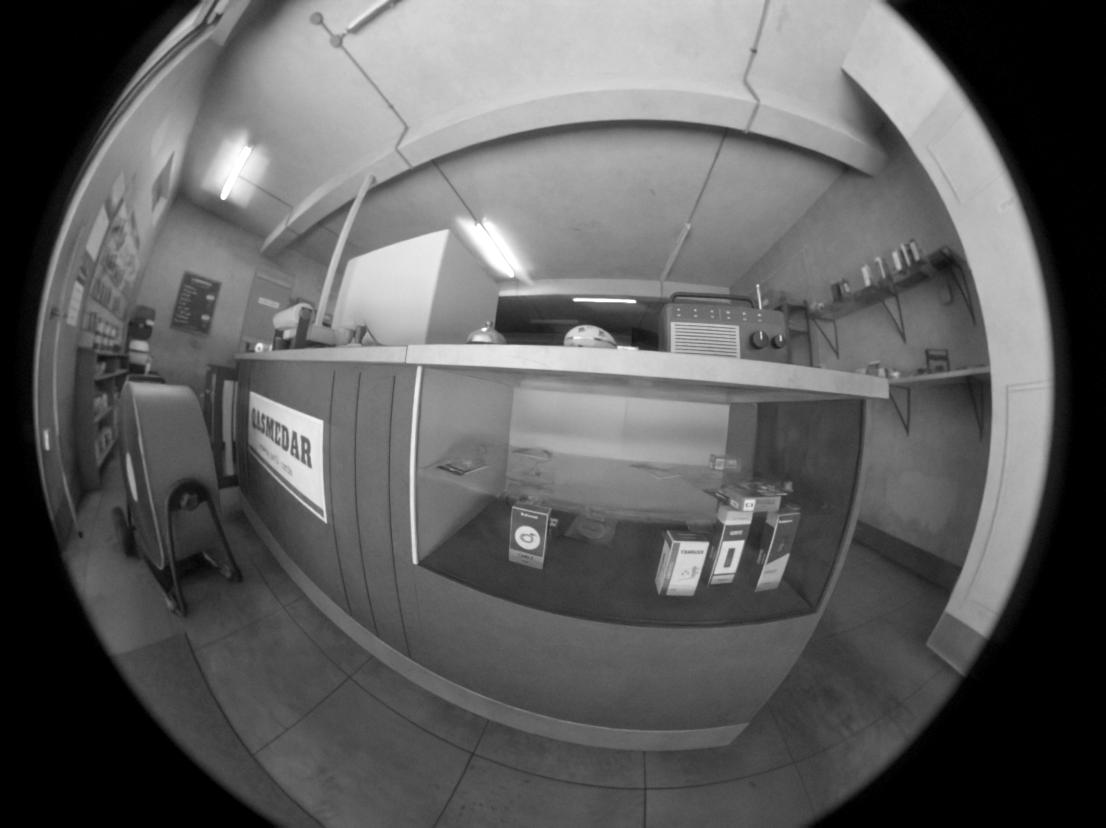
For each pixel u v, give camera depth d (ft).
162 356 2.799
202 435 1.095
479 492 2.003
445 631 1.077
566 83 2.669
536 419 2.609
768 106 1.729
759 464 1.521
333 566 1.388
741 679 0.604
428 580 1.128
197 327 4.147
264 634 0.827
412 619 1.146
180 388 1.023
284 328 1.955
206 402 2.795
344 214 6.380
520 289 12.355
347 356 1.283
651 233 7.355
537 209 6.947
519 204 6.746
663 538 1.686
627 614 0.923
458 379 1.613
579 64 2.404
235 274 5.372
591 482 2.406
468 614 1.049
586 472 2.429
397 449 1.233
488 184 5.875
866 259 2.456
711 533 1.681
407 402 1.235
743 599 0.865
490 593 1.045
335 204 4.954
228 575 1.047
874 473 2.348
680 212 6.016
